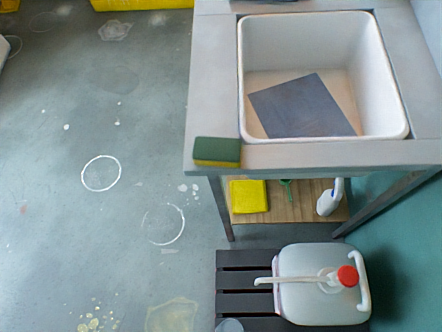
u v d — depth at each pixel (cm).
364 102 82.4
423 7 72.7
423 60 69.7
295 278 77.4
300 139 61.7
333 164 58.9
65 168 162.2
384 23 75.4
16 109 180.9
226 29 76.4
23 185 158.6
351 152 59.9
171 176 158.0
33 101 183.1
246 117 88.3
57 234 146.4
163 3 211.8
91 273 137.9
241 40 74.8
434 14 68.7
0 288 136.4
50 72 193.1
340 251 91.6
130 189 155.5
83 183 157.7
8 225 149.3
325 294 84.6
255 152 60.6
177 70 190.1
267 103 90.1
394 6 78.0
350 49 88.5
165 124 172.5
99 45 202.2
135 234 145.1
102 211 150.8
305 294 85.7
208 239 142.9
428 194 75.5
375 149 60.0
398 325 92.3
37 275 138.3
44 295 134.4
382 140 61.3
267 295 117.6
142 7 214.4
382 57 71.3
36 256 142.1
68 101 182.2
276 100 90.5
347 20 79.7
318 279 77.1
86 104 180.7
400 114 63.9
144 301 132.0
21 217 150.9
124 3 211.3
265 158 60.0
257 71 95.9
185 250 141.0
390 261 96.3
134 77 188.8
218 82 68.9
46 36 207.8
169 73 189.3
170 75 188.5
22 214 151.5
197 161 57.9
